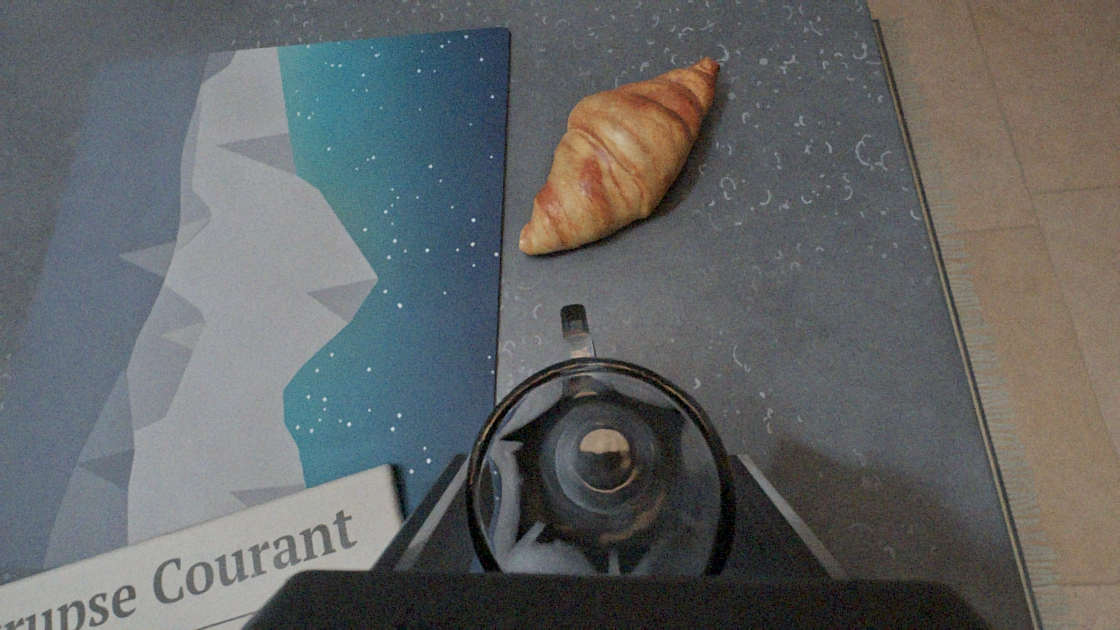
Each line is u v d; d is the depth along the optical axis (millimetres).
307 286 239
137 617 202
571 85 252
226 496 218
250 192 257
